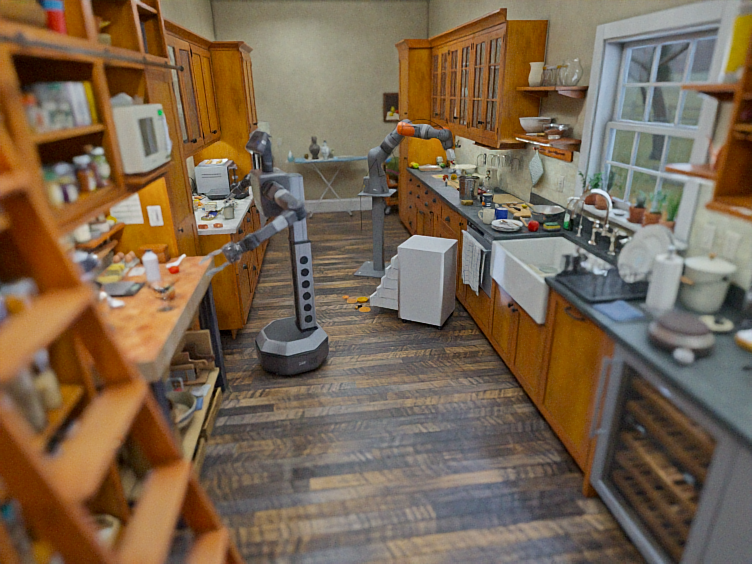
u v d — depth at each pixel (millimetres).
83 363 1697
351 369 3370
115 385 1218
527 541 2071
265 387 3185
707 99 2160
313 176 7545
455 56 4762
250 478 2438
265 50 6810
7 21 1508
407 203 6224
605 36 2861
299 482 2407
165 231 2866
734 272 2093
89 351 1177
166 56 2982
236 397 3087
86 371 1714
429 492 2332
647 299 2102
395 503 2274
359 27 6866
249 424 2834
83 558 917
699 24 2200
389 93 7225
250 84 5272
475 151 5296
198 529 1429
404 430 2758
